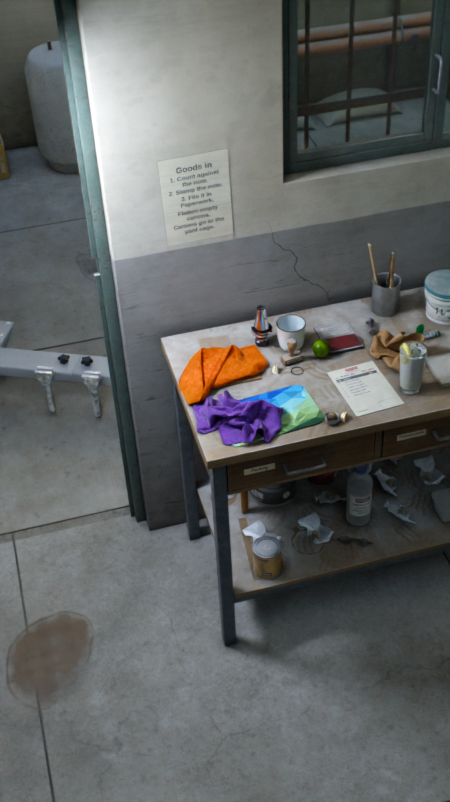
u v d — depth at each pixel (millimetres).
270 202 3002
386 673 3244
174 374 3035
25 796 2968
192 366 2999
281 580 3222
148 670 3280
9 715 3172
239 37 2665
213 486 2861
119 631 3399
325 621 3403
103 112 2690
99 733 3115
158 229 2955
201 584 3538
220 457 2759
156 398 3348
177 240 2994
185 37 2625
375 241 3196
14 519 3796
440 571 3548
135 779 2998
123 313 3103
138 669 3284
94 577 3576
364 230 3158
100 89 2649
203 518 3770
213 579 3552
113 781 2995
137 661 3307
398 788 2951
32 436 4138
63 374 4127
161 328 3177
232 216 2996
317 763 3018
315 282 3231
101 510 3817
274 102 2807
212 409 2830
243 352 3090
